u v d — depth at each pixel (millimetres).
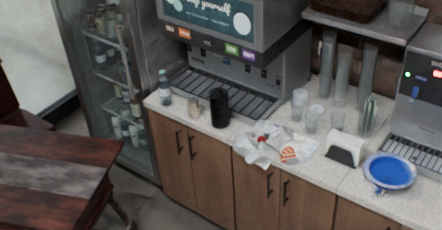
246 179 2668
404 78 2233
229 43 2424
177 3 2494
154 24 2739
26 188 2504
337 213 2362
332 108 2667
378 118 2580
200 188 3017
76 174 2556
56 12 2975
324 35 2768
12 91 3541
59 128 4118
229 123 2614
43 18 5651
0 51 5148
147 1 2631
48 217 2348
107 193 2799
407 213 2102
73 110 4270
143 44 2725
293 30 2503
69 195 2447
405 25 2271
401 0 2385
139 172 3461
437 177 2212
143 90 2866
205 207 3107
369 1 2380
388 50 2575
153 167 3294
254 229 2895
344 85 2816
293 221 2615
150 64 2831
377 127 2527
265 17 2224
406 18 2319
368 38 2608
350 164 2313
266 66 2401
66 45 3117
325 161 2368
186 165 2970
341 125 2558
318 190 2355
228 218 3008
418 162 2313
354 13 2277
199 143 2756
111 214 3374
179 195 3230
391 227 2190
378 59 2641
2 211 2396
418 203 2138
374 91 2768
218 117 2542
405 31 2232
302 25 2569
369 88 2778
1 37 5376
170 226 3262
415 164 2258
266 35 2291
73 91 4268
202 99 2734
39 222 2328
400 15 2344
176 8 2519
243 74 2780
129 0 2526
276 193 2572
